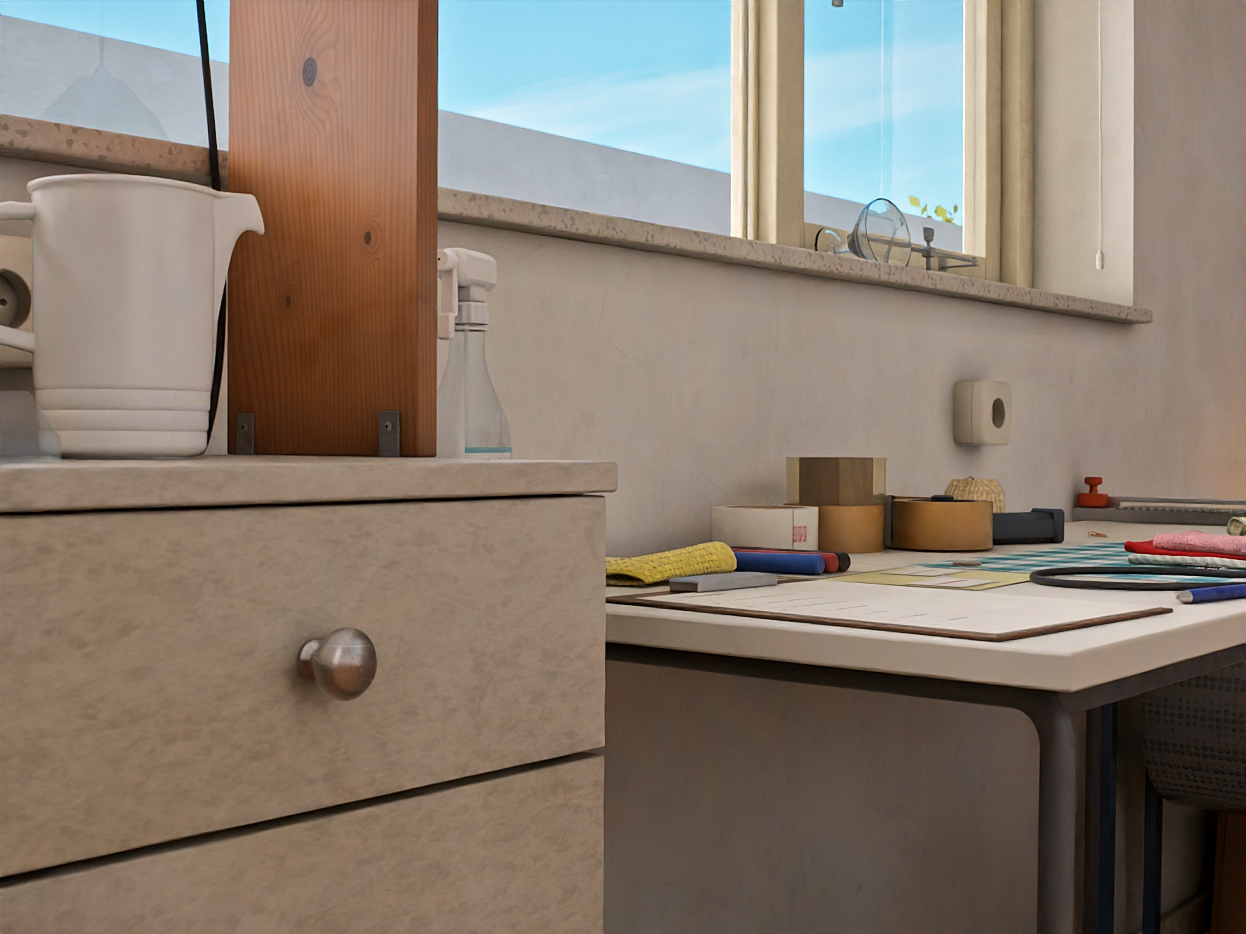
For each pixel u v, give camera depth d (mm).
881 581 1266
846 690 1877
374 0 1027
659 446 1601
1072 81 2577
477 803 845
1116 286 2533
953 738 2081
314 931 761
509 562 861
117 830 678
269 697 739
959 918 2103
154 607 691
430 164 1010
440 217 1354
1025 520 1749
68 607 659
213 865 716
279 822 755
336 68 1052
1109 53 2536
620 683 1559
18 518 642
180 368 893
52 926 655
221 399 1196
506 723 861
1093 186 2556
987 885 2163
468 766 839
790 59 2073
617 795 1558
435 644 820
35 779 649
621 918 1565
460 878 836
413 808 810
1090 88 2557
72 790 662
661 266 1599
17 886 643
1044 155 2610
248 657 730
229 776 723
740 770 1716
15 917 642
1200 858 2789
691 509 1643
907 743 1989
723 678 1689
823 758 1841
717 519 1530
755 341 1726
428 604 816
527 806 875
